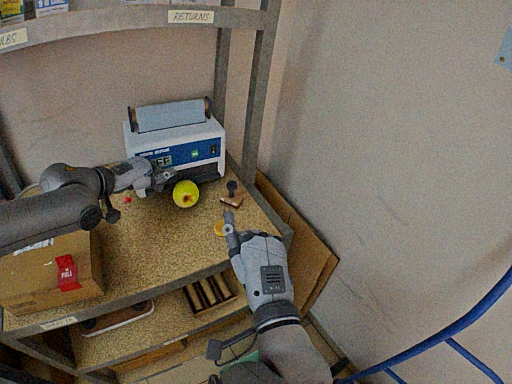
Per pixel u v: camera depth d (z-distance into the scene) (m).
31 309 0.292
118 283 0.427
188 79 0.743
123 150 0.743
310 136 0.915
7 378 0.214
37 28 0.223
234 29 0.722
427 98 0.522
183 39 0.650
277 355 0.235
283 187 1.161
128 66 0.598
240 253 0.342
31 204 0.212
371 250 0.793
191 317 0.721
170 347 0.806
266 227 0.646
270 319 0.275
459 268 0.537
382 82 0.612
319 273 0.854
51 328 0.320
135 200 0.619
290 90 0.942
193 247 0.549
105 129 0.661
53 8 0.254
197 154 0.644
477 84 0.414
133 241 0.518
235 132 0.996
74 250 0.380
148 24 0.346
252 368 0.200
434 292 0.612
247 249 0.333
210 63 0.753
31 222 0.205
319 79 0.800
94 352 0.522
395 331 0.765
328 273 0.918
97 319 0.593
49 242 0.370
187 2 0.401
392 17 0.523
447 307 0.579
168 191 0.675
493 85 0.386
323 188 0.927
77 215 0.275
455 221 0.531
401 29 0.516
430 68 0.492
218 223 0.611
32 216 0.207
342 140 0.790
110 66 0.563
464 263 0.524
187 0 0.398
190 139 0.611
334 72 0.738
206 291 0.786
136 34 0.556
